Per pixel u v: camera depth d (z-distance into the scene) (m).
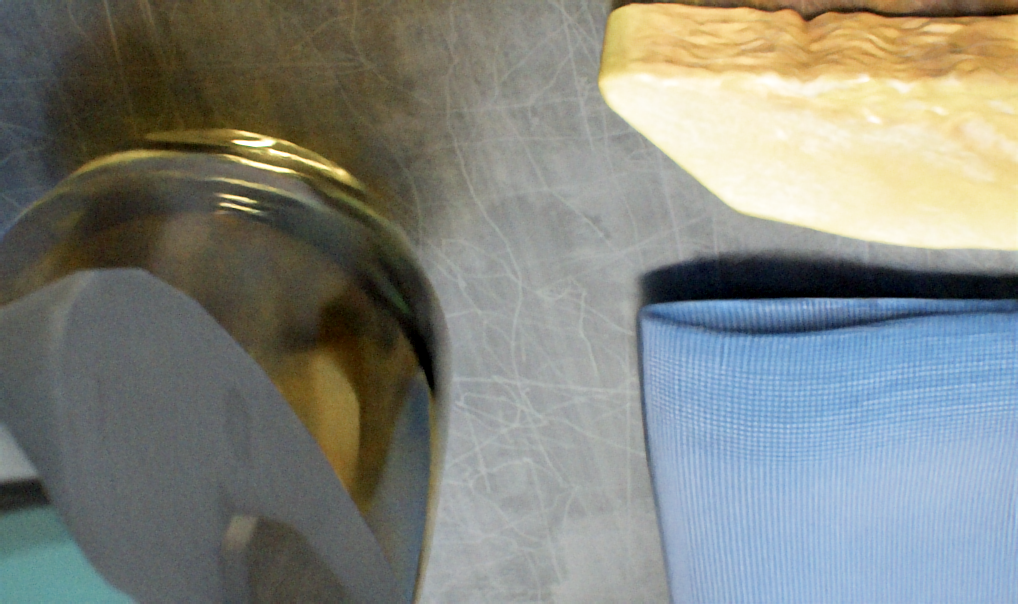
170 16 0.456
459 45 0.454
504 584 0.557
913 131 0.435
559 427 0.520
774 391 0.485
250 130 0.473
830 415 0.487
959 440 0.493
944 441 0.493
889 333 0.480
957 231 0.450
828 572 0.517
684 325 0.485
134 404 0.065
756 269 0.484
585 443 0.522
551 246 0.485
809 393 0.484
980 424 0.490
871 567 0.519
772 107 0.435
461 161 0.473
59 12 0.458
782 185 0.447
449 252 0.489
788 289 0.486
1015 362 0.481
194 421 0.069
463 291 0.496
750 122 0.438
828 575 0.517
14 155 0.484
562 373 0.509
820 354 0.481
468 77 0.459
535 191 0.476
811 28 0.439
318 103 0.467
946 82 0.429
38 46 0.465
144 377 0.067
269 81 0.464
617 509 0.536
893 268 0.479
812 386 0.483
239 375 0.074
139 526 0.062
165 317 0.070
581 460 0.526
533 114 0.463
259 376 0.075
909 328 0.479
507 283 0.493
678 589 0.533
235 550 0.066
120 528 0.061
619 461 0.525
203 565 0.065
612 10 0.445
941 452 0.495
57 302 0.065
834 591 0.521
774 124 0.437
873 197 0.446
